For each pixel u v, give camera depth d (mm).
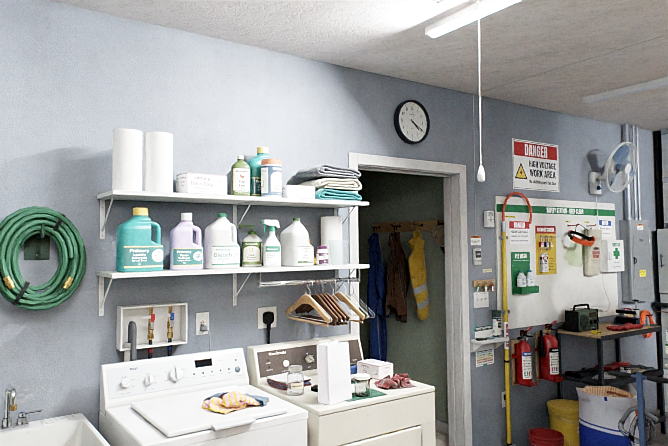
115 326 2695
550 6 2694
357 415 2497
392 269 4895
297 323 3269
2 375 2429
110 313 2685
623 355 5247
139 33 2823
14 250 2379
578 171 4974
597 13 2787
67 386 2568
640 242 5313
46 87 2573
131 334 2638
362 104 3618
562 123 4868
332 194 3131
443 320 4548
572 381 4779
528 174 4566
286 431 2324
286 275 3241
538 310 4535
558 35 3068
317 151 3403
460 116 4141
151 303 2796
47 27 2588
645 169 5632
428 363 4678
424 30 2968
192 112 2961
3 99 2476
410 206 4896
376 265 5131
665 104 4638
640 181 5568
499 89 4115
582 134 5034
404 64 3520
